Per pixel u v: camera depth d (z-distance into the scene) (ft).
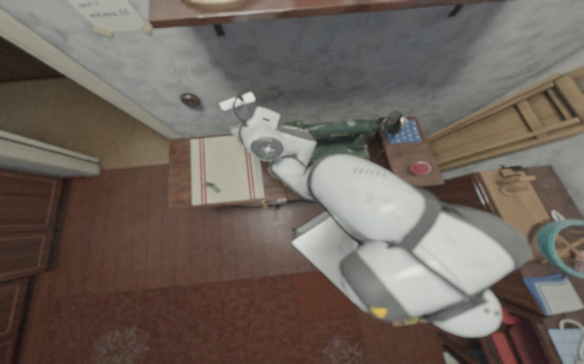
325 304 4.420
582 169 2.551
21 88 6.345
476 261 0.644
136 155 5.591
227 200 2.679
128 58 1.883
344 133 2.267
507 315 2.884
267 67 2.171
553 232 2.155
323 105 3.058
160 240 4.887
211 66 2.079
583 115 2.274
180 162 2.856
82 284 4.607
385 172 0.813
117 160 5.550
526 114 2.750
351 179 0.789
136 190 5.281
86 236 4.934
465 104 3.495
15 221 4.056
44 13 1.440
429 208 0.662
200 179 2.774
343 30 1.818
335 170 0.877
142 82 2.205
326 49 2.011
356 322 4.311
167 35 1.697
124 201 5.193
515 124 2.925
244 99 1.648
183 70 2.095
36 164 4.173
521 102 2.785
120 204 5.170
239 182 2.755
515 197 2.601
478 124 3.398
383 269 0.705
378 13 1.692
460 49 2.194
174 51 1.858
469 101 3.401
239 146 2.923
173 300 4.475
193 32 1.694
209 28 1.673
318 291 4.500
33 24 1.505
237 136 1.856
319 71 2.314
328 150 2.883
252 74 2.253
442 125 4.365
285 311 4.388
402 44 2.045
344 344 4.194
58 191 4.902
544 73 2.747
